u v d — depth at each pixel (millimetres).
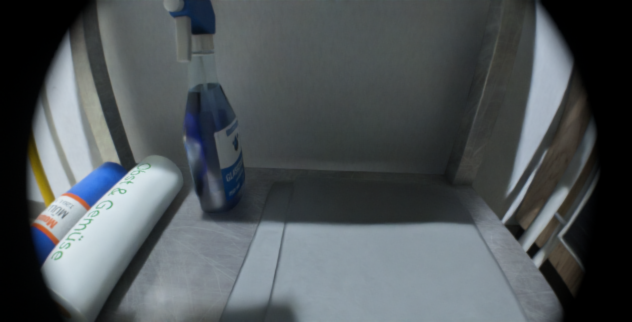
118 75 431
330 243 311
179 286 253
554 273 447
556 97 424
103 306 223
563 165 437
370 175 462
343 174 463
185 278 262
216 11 379
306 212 350
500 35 311
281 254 294
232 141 332
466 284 235
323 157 513
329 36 397
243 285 258
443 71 417
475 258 263
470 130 389
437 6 365
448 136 480
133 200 275
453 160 441
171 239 310
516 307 211
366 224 334
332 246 307
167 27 390
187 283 257
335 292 253
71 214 268
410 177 460
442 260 264
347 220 340
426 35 389
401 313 229
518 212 566
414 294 240
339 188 382
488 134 390
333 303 242
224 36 399
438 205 341
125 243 244
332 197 367
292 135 489
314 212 350
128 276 258
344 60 416
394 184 392
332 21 385
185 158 523
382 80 431
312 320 227
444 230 302
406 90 438
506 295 223
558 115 443
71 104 459
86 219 230
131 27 388
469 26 376
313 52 410
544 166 490
